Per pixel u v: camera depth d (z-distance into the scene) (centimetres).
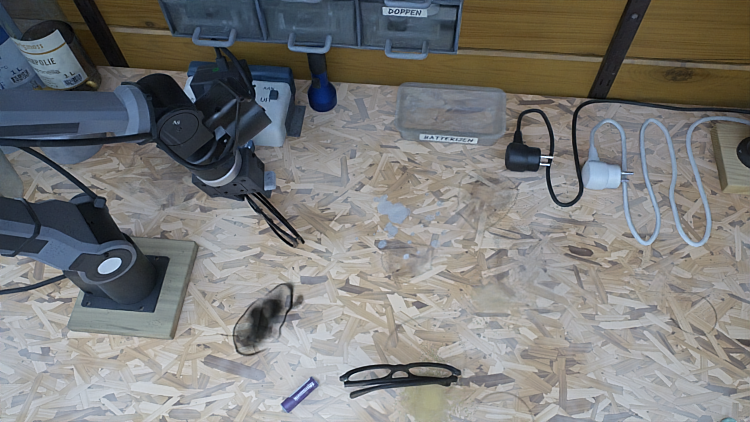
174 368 77.9
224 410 75.2
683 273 82.9
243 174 75.2
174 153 62.5
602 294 81.6
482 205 88.6
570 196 89.1
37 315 81.7
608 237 85.7
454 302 81.5
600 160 92.0
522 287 82.3
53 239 63.2
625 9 83.3
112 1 92.2
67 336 80.2
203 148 69.1
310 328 80.1
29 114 52.4
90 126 56.7
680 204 88.1
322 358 78.1
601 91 96.4
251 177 76.1
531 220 87.3
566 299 81.4
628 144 93.3
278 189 90.6
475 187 90.1
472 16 87.5
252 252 85.6
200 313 81.4
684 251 84.5
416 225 87.2
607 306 80.8
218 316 81.1
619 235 85.9
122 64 102.5
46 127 53.8
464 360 77.7
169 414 75.1
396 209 88.5
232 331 80.1
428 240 86.0
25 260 85.7
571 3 83.9
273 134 90.9
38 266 85.2
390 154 93.3
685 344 78.2
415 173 91.5
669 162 91.6
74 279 75.6
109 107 58.0
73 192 91.0
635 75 94.3
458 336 79.2
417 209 88.5
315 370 77.4
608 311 80.5
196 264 84.9
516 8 85.5
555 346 78.3
